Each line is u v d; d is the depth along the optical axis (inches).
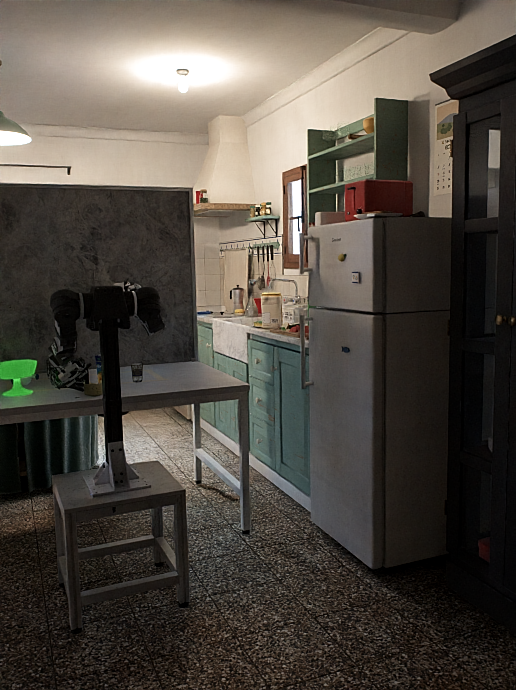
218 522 125.81
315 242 112.13
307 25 128.05
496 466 86.45
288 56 146.97
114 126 215.10
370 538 101.15
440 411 103.12
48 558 111.69
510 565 85.17
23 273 130.77
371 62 137.26
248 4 102.38
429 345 100.89
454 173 90.49
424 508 103.99
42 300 132.75
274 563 107.99
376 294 96.14
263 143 194.94
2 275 129.28
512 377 82.64
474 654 81.72
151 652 83.69
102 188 134.24
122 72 156.40
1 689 76.88
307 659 81.48
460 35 111.10
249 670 79.51
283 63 151.98
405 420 100.66
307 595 97.29
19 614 93.64
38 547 116.21
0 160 208.32
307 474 128.40
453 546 96.15
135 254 139.14
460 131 88.75
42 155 213.02
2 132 152.43
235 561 109.04
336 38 135.87
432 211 121.41
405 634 86.49
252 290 210.32
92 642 86.22
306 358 124.80
